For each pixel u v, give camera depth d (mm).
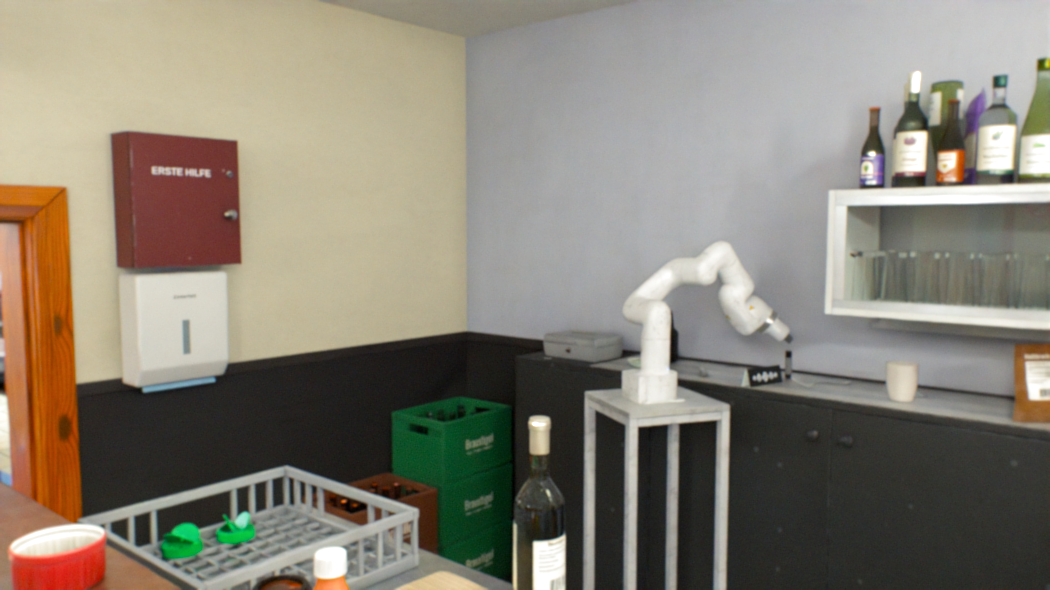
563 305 3260
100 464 2469
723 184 2770
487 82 3452
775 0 2611
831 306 2181
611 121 3052
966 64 2269
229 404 2777
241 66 2740
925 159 2094
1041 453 1910
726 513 2265
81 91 2369
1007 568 1972
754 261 2714
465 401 3552
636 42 2958
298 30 2897
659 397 2263
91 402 2439
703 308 2850
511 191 3403
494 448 3333
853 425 2189
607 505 2746
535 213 3325
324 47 2982
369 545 1465
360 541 1300
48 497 2351
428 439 3157
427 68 3365
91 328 2427
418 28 3316
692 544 2539
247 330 2812
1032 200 1866
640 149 2977
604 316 3131
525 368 2948
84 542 915
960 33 2274
